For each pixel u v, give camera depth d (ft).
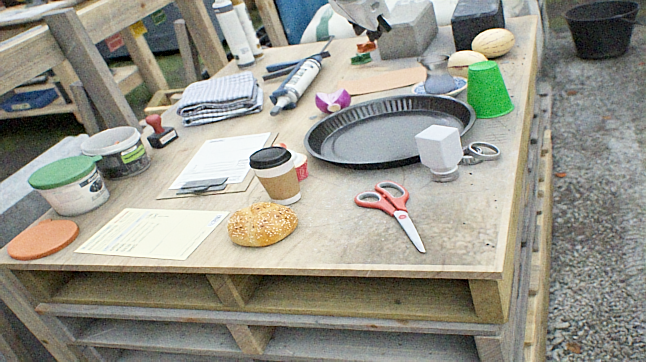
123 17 5.325
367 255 2.773
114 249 3.309
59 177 3.656
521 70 4.260
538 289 4.045
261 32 9.627
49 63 4.564
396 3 6.305
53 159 5.174
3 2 12.068
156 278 3.665
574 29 9.746
